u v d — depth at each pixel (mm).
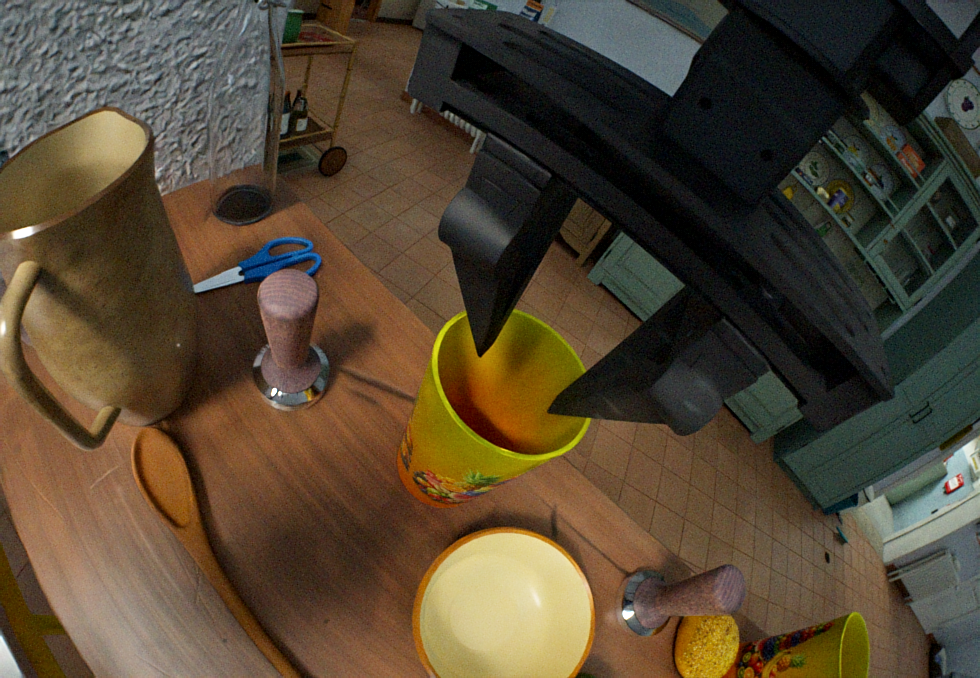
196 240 279
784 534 1741
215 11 195
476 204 96
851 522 2151
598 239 2200
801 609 1437
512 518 261
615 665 212
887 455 1505
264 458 214
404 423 273
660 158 59
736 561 1497
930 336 1235
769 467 2040
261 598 163
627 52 1875
